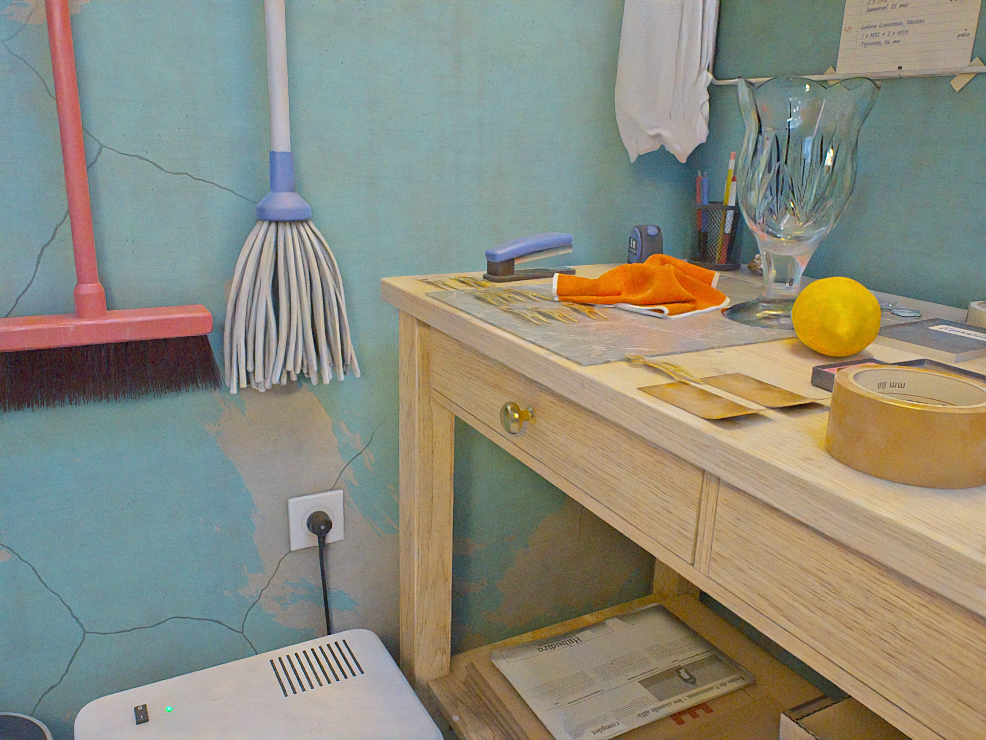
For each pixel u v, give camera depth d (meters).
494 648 1.280
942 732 0.460
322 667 1.045
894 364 0.701
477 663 1.177
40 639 1.071
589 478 0.752
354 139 1.096
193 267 1.040
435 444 1.098
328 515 1.209
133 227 0.994
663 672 1.157
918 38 1.006
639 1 1.092
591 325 0.831
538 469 0.838
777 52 1.200
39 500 1.025
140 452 1.069
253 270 1.016
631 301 0.899
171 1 0.950
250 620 1.212
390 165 1.130
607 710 1.077
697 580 0.636
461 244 1.215
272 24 0.962
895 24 1.030
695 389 0.636
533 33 1.181
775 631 0.568
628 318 0.868
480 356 0.923
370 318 1.176
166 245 1.018
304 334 1.087
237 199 1.044
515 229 1.253
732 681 1.142
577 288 0.929
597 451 0.736
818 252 1.174
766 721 1.049
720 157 1.324
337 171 1.097
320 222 1.104
